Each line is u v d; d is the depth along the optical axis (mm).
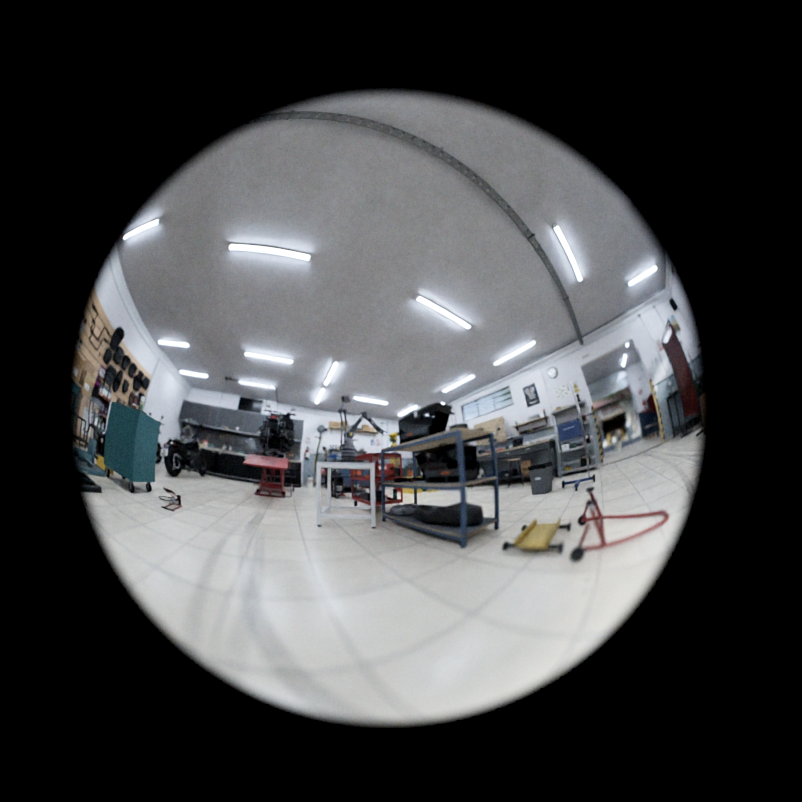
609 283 1163
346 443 2122
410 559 920
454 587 553
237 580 405
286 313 2670
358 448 7619
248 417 5448
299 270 1953
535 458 3785
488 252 1681
